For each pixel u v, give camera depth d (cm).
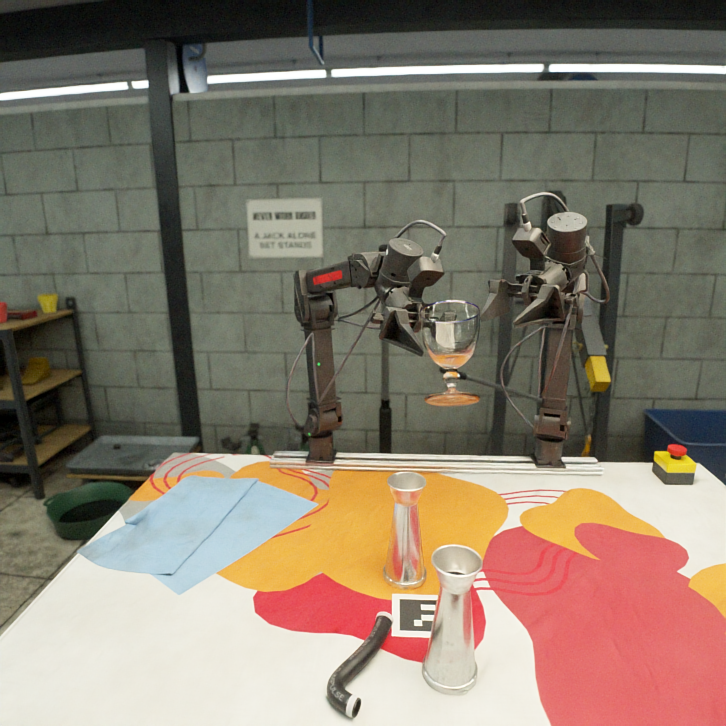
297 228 267.1
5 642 72.4
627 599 80.6
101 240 279.5
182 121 258.3
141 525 99.2
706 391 269.0
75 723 60.3
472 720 61.1
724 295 254.7
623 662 68.7
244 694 65.1
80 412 310.4
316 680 67.3
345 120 250.8
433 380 282.5
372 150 253.4
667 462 114.8
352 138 252.7
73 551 221.5
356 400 290.2
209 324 286.6
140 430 309.4
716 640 71.4
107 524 103.1
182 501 111.7
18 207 279.0
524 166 248.3
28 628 75.3
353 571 89.1
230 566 90.5
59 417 308.5
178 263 277.8
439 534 99.4
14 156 271.4
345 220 264.0
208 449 308.2
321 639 74.3
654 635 73.0
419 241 263.2
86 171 269.9
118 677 67.3
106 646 72.5
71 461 269.2
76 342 297.0
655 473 119.9
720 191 241.8
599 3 223.8
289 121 253.4
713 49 317.0
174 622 77.4
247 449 281.3
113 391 304.1
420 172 254.0
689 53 327.7
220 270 277.6
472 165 250.6
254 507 109.3
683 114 234.4
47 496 266.9
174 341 290.4
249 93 253.4
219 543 97.0
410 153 252.0
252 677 67.7
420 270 81.4
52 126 265.1
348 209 262.3
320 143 254.9
